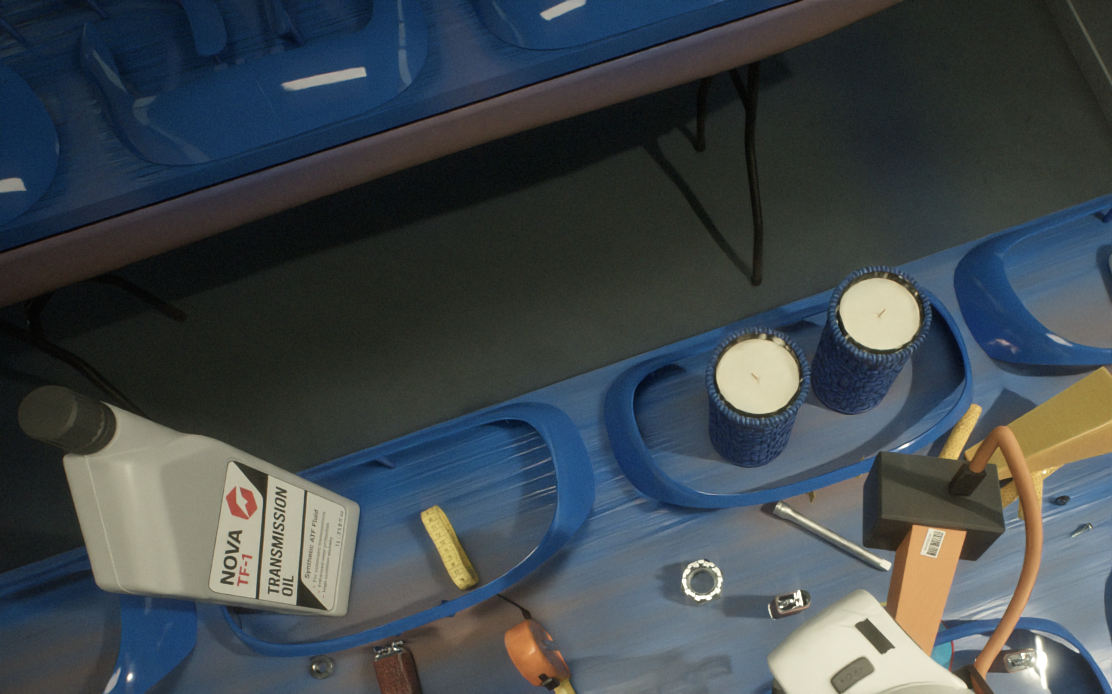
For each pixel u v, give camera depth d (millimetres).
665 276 1465
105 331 1440
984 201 1496
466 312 1450
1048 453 538
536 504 601
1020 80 1545
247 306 1450
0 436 1402
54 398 338
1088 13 1488
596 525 598
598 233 1481
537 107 722
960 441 590
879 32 1564
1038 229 610
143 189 651
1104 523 600
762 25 723
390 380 1425
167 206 677
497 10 660
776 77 1544
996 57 1555
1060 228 646
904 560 273
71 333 1439
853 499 603
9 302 725
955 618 586
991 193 1500
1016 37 1564
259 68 620
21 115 636
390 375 1427
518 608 586
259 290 1456
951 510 264
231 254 1470
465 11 682
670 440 611
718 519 600
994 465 278
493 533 597
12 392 1418
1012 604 266
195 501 407
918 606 276
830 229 1484
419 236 1478
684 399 617
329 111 652
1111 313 632
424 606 586
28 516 1376
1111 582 592
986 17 1572
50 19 680
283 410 1414
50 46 674
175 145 638
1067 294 635
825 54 1554
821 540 597
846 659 244
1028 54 1556
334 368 1429
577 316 1450
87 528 372
